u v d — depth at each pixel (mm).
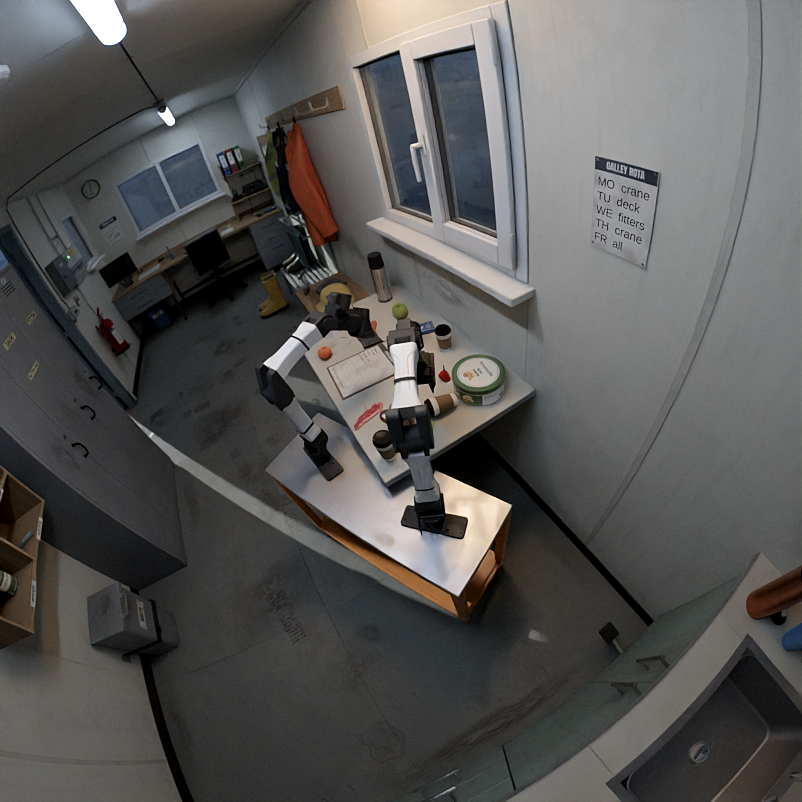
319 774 987
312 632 1466
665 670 505
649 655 740
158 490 1928
